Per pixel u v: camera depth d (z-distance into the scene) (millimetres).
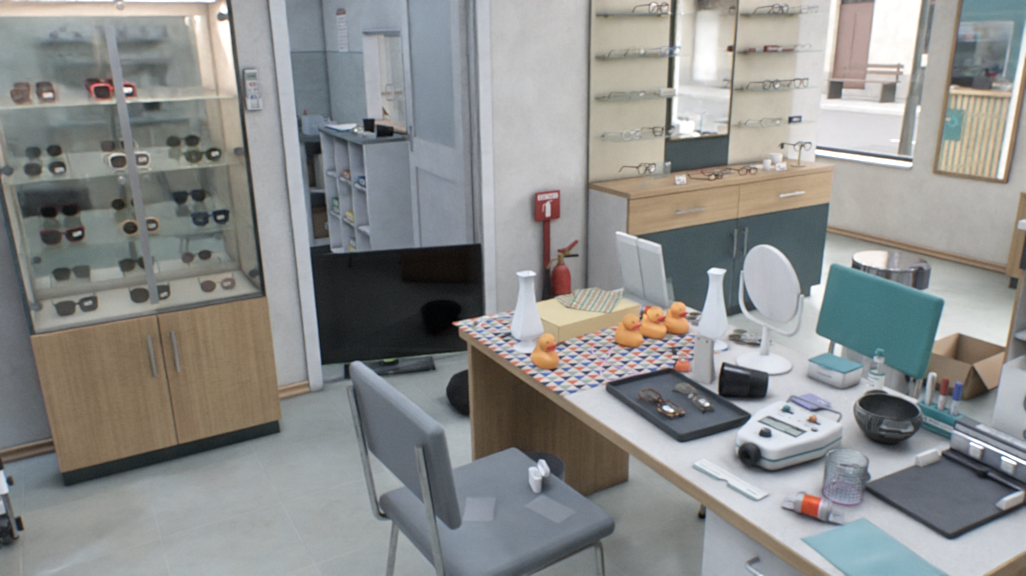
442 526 1853
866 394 1706
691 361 2081
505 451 2182
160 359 2907
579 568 2426
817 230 4647
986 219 5298
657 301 2494
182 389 2977
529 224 4045
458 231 4130
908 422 1593
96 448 2876
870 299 2412
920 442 1655
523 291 2118
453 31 3751
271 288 3452
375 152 4831
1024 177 5043
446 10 3830
